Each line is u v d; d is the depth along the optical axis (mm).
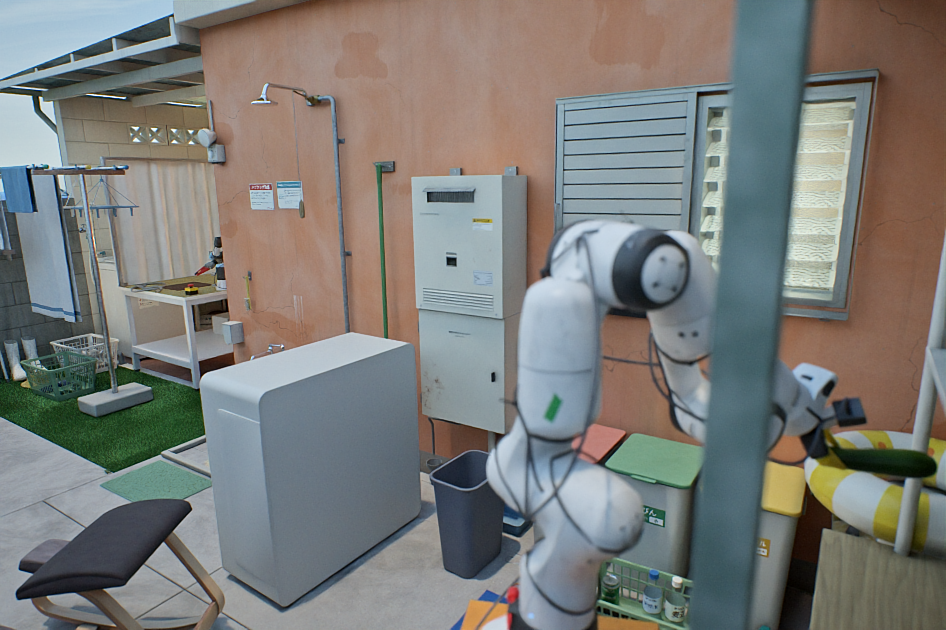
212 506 2981
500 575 2425
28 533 2764
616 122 2318
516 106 2570
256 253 3736
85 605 2280
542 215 2604
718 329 392
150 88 5277
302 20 3148
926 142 1836
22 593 1673
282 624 2170
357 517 2503
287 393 2129
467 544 2352
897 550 1269
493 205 2454
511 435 835
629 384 2535
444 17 2678
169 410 4292
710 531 421
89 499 3062
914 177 1870
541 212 2604
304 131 3299
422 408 2913
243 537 2264
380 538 2640
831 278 2079
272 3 3134
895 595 1141
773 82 347
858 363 2054
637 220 2342
